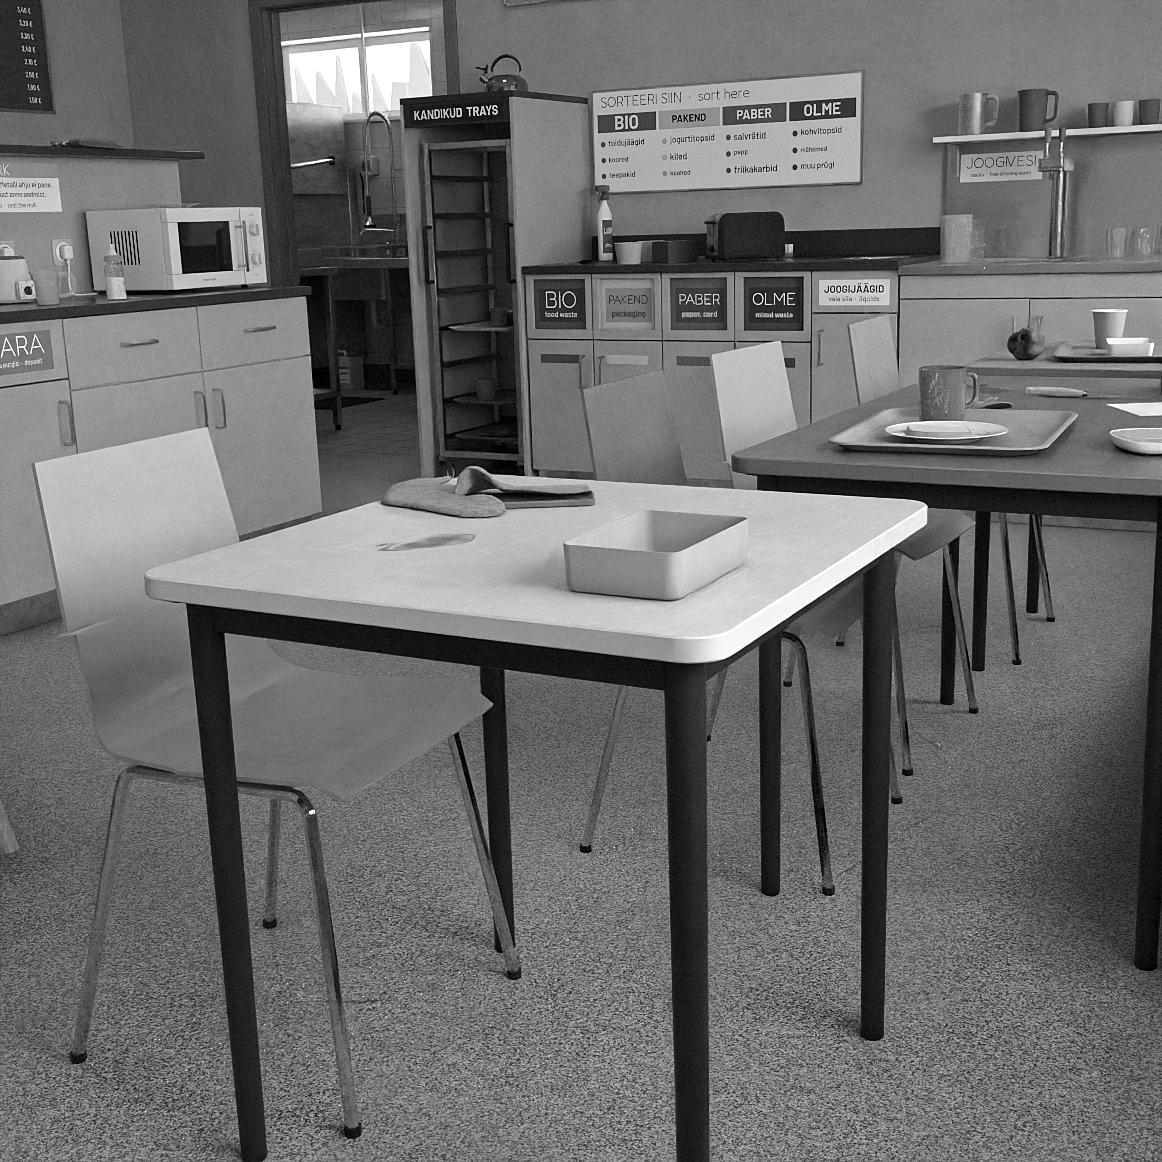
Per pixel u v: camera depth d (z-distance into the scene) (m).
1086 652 3.796
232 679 2.205
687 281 5.696
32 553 4.279
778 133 5.983
